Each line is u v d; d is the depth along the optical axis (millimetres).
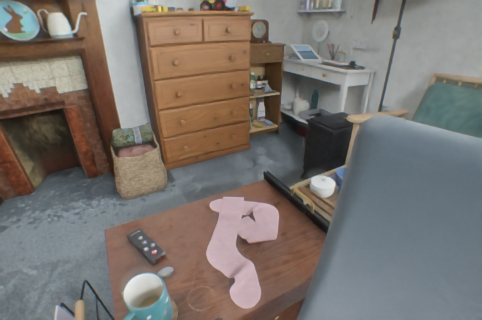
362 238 222
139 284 462
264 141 2384
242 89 1915
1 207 1486
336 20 2033
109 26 1441
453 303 181
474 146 152
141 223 721
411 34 1528
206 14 1511
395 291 214
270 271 581
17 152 1523
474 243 159
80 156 1712
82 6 1266
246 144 2199
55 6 1247
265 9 2139
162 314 428
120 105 1715
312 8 2137
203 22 1534
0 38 1195
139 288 465
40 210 1470
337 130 1449
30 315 894
